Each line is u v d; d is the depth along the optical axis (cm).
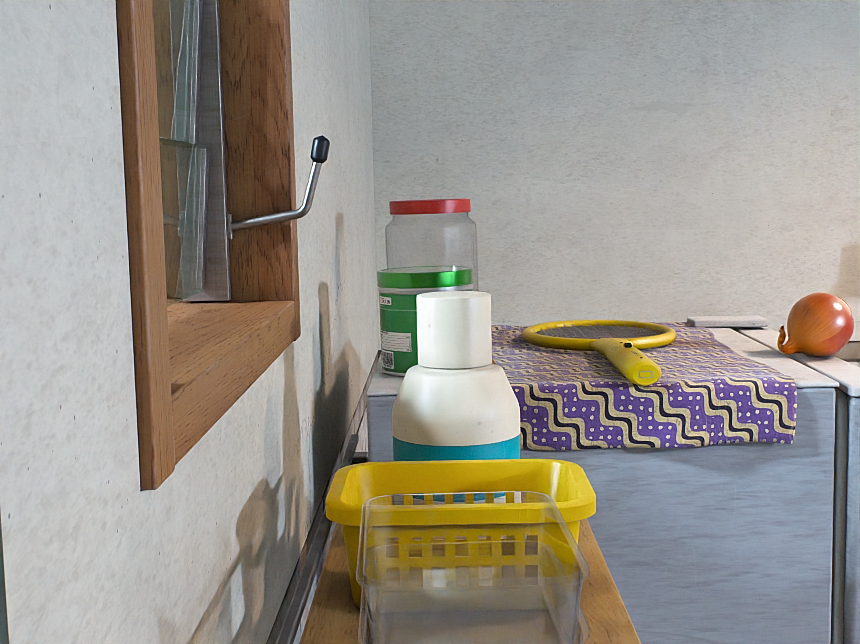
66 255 47.0
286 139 110.7
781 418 126.0
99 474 50.9
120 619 53.7
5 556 39.9
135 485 56.7
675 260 263.9
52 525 44.7
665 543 129.0
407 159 261.7
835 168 261.3
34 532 42.7
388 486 92.0
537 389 126.8
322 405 143.6
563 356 149.4
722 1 257.2
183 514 66.9
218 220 110.5
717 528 128.8
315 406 135.8
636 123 260.4
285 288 112.4
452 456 100.4
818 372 133.8
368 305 235.4
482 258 264.2
